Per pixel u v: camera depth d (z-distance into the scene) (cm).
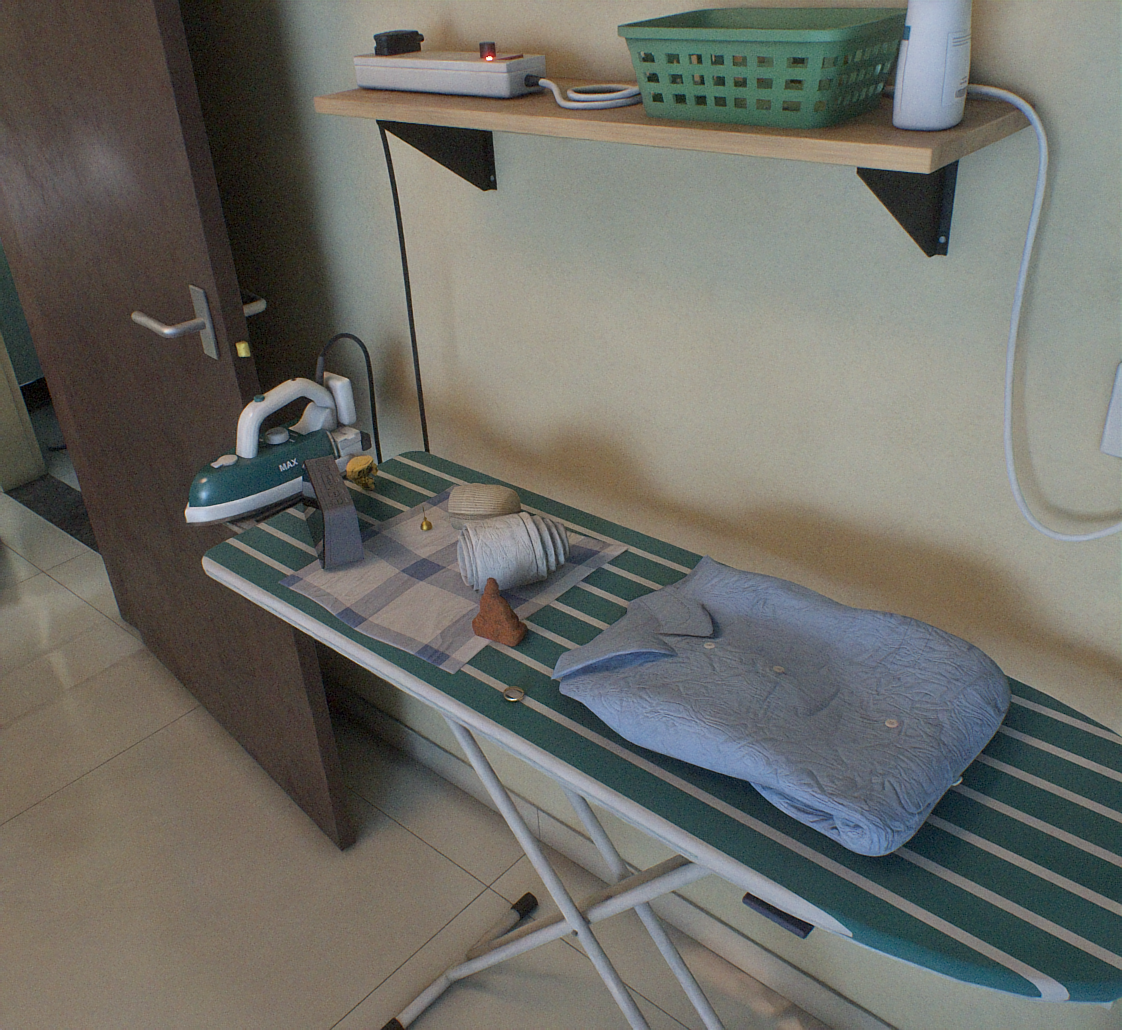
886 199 87.8
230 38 157.8
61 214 178.3
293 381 141.2
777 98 84.4
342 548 120.4
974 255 96.5
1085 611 103.3
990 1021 134.7
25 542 300.3
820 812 83.0
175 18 125.3
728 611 104.5
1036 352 96.3
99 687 239.6
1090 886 77.3
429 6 128.7
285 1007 165.4
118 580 253.3
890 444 110.4
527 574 112.8
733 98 87.1
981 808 84.4
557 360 138.8
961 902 76.8
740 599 104.1
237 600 183.2
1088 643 104.5
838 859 81.0
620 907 122.4
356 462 136.2
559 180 126.1
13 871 193.6
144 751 219.7
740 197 110.5
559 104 101.6
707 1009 132.4
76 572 284.1
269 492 137.9
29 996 170.3
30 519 312.2
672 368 126.1
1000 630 110.6
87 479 239.6
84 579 280.7
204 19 160.2
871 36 82.9
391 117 112.0
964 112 86.2
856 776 80.8
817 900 77.8
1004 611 109.4
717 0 103.3
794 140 82.3
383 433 173.2
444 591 116.7
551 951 171.0
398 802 202.1
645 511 139.2
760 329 115.5
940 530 110.6
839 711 89.9
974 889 77.8
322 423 144.6
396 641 109.1
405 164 143.2
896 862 80.4
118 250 163.4
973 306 98.5
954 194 95.5
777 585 103.6
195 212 135.9
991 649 112.3
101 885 189.3
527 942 142.1
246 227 175.7
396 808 200.8
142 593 234.2
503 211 134.4
